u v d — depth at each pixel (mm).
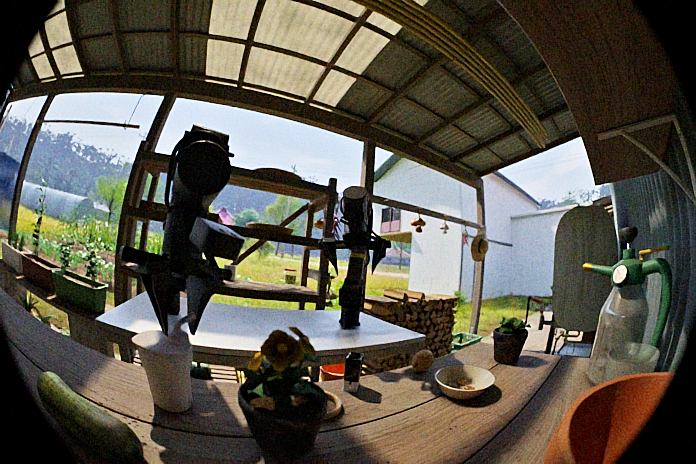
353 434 199
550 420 132
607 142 167
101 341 226
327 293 1451
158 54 1087
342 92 1802
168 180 222
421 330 1815
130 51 917
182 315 475
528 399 208
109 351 235
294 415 170
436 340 1887
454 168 2567
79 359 115
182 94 1333
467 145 2346
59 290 559
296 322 663
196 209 244
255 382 199
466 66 1051
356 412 251
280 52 1322
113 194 8857
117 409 94
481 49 1132
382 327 696
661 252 144
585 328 735
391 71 1527
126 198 853
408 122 2127
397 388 327
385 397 297
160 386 152
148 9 641
